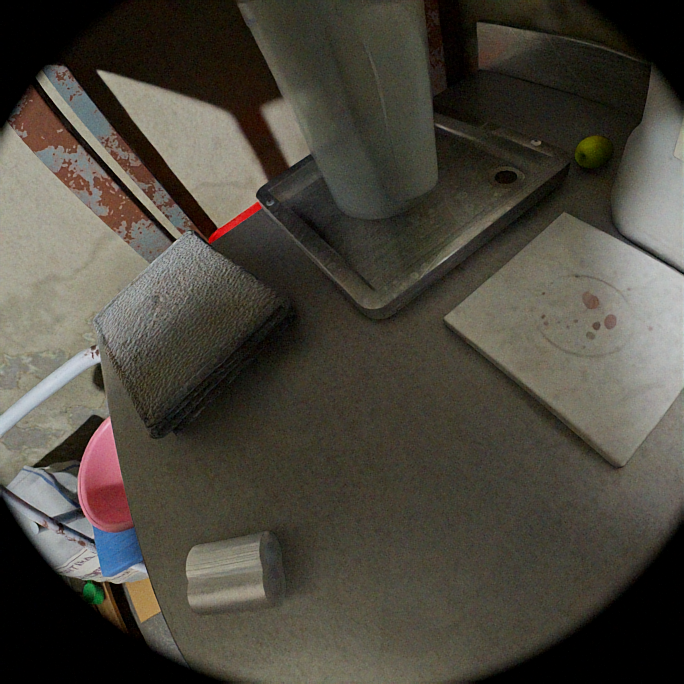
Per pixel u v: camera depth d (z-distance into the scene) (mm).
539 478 137
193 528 166
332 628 127
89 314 640
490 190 231
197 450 190
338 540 146
